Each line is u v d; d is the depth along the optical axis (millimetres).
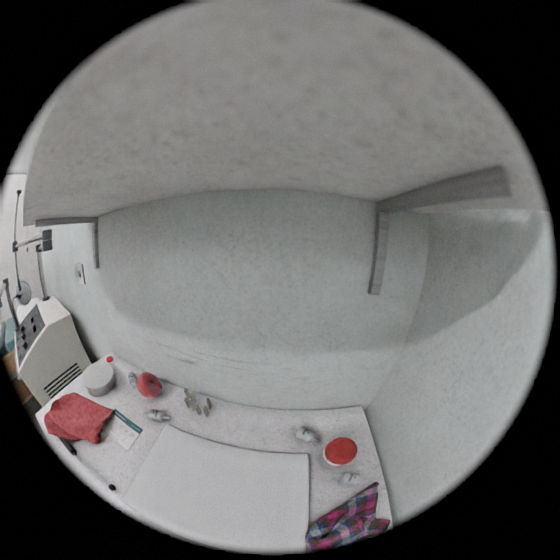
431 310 186
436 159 53
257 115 60
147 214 238
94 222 241
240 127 71
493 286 66
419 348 195
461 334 110
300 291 241
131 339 314
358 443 179
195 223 234
